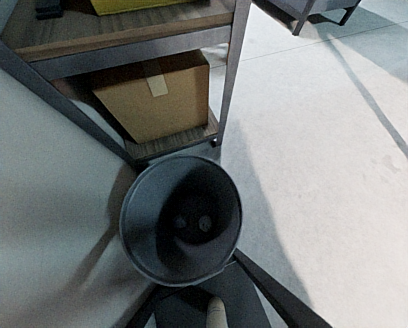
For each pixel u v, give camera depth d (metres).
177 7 0.265
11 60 0.205
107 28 0.228
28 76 0.226
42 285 0.169
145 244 0.301
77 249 0.227
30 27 0.229
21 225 0.169
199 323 0.359
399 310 0.444
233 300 0.379
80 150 0.315
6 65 0.207
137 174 0.613
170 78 0.385
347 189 0.616
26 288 0.155
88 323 0.205
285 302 0.160
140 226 0.319
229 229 0.318
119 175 0.451
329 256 0.507
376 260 0.502
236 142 0.723
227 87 0.402
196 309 0.371
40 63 0.221
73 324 0.186
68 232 0.223
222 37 0.287
